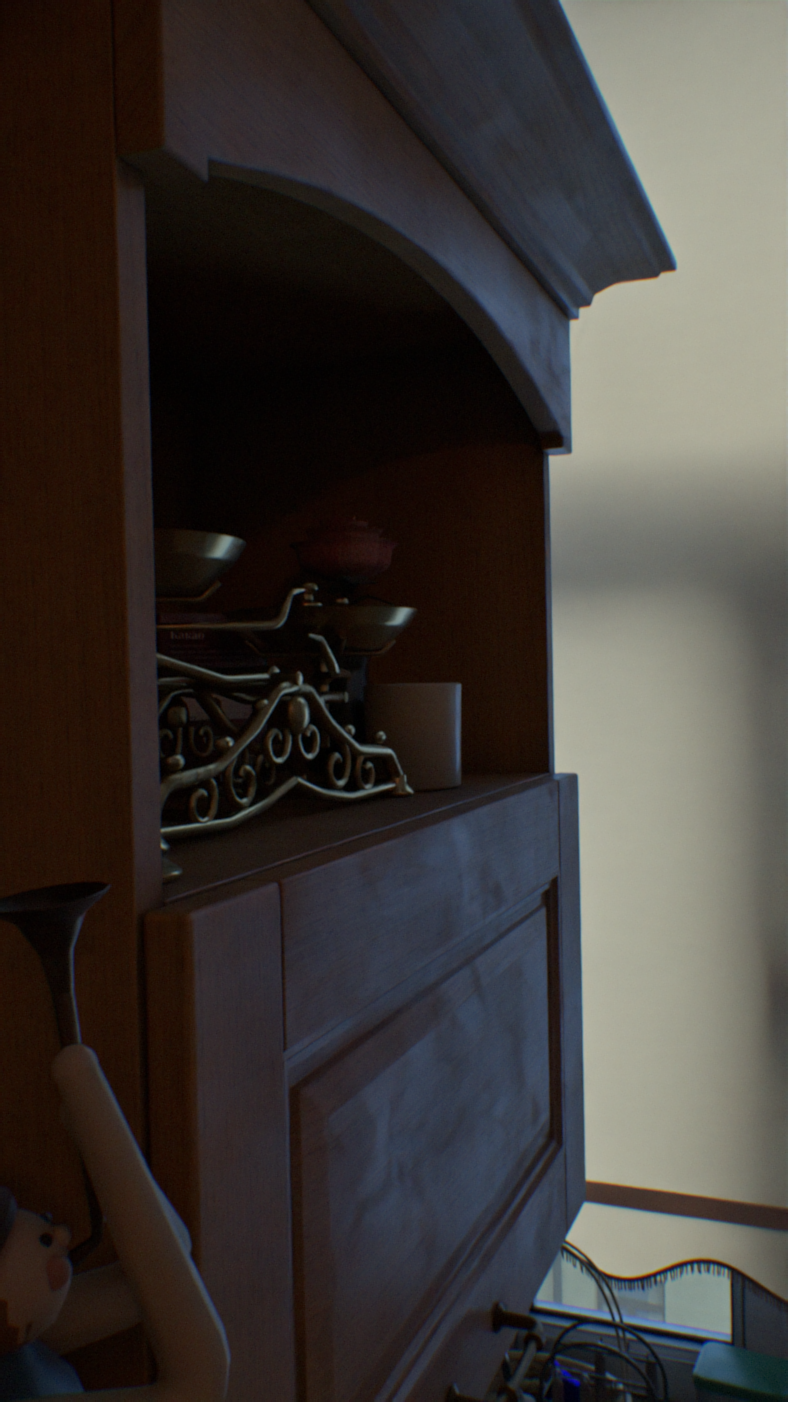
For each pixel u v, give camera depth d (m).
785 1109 1.436
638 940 1.496
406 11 0.540
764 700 1.431
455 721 0.803
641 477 1.478
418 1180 0.594
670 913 1.480
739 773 1.445
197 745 0.789
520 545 0.933
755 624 1.433
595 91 0.673
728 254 1.432
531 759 0.934
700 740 1.461
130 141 0.389
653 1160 1.497
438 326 0.883
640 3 1.462
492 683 0.945
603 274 0.917
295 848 0.535
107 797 0.400
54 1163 0.412
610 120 0.713
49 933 0.287
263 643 0.722
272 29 0.458
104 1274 0.326
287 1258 0.456
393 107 0.581
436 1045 0.622
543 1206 0.818
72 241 0.399
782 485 1.417
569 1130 0.892
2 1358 0.282
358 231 0.693
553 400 0.877
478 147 0.659
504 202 0.726
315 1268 0.488
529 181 0.732
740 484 1.434
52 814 0.408
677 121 1.450
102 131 0.393
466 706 0.953
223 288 0.788
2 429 0.411
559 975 0.874
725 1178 1.464
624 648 1.492
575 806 0.924
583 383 1.502
